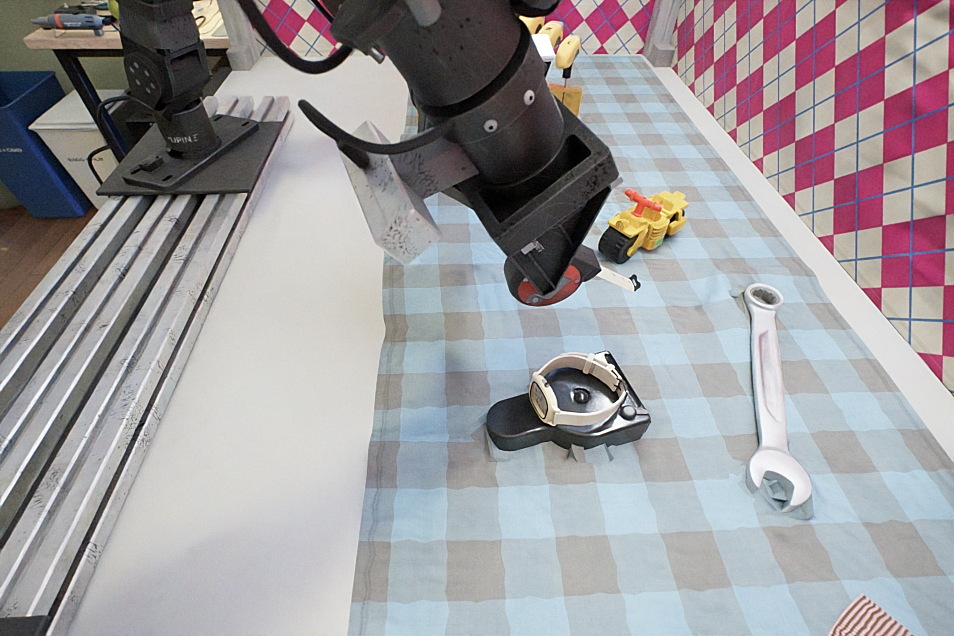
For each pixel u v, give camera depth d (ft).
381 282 1.815
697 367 1.558
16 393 1.389
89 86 5.332
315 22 3.220
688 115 2.811
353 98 2.912
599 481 1.289
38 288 1.582
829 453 1.357
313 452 1.343
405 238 0.750
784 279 1.829
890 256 1.700
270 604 1.090
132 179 1.940
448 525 1.211
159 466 1.310
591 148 0.779
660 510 1.243
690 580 1.132
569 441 1.316
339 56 0.654
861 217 1.815
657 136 2.625
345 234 2.011
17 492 1.148
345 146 0.784
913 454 1.358
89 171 6.544
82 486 1.134
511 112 0.710
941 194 1.516
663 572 1.143
